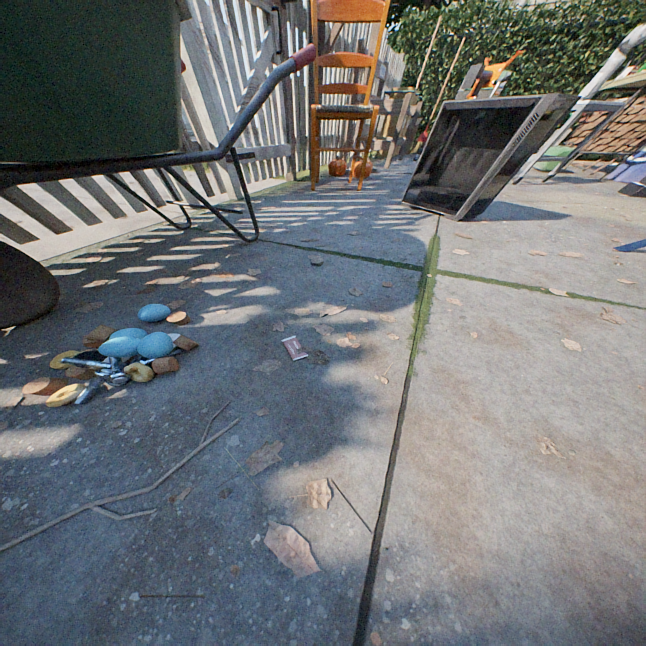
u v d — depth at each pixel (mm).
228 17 836
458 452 298
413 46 2852
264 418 330
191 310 519
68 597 204
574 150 1563
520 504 257
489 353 429
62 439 306
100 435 310
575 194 1466
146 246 787
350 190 1496
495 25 2505
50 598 203
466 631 192
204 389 365
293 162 1603
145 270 658
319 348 434
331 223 989
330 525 242
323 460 289
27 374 384
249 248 782
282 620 196
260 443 304
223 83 929
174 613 198
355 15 985
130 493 256
